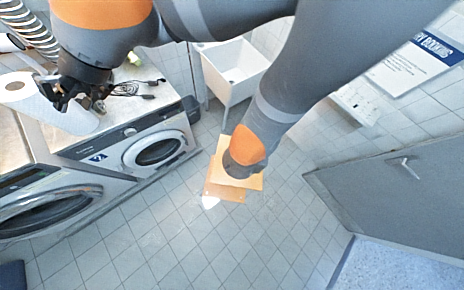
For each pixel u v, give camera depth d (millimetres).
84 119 545
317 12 115
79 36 218
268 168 1714
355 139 1288
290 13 199
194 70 1411
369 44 110
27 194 601
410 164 821
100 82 297
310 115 1525
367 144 1230
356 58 123
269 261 1303
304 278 1299
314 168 1845
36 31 561
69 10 194
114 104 667
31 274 991
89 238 1130
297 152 1903
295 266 1326
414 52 773
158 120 776
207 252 1241
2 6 478
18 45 546
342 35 112
